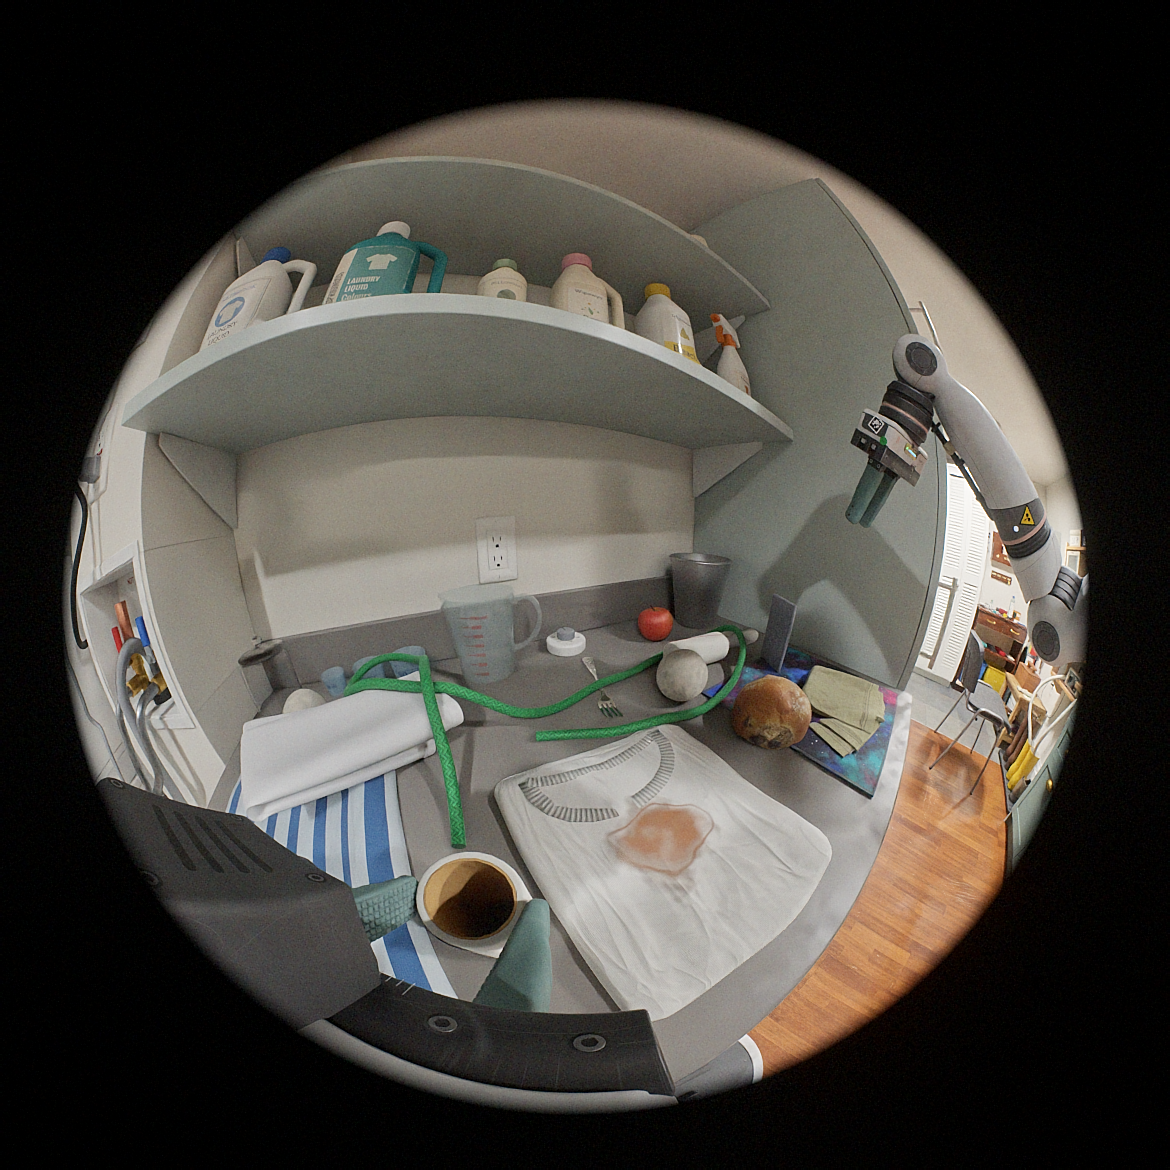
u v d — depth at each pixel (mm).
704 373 254
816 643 436
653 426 464
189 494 111
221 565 202
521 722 320
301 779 122
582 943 89
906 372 78
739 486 538
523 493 468
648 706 345
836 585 386
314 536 318
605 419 440
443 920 63
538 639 542
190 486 110
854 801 144
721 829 160
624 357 224
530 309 154
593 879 133
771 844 133
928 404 76
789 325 278
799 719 227
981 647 409
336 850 120
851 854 98
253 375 84
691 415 381
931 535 201
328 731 180
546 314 162
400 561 402
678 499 637
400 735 201
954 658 1010
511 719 325
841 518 353
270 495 256
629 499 572
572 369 256
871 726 210
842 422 291
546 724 318
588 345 203
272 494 258
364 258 86
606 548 579
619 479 548
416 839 159
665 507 624
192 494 117
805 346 278
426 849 152
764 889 101
